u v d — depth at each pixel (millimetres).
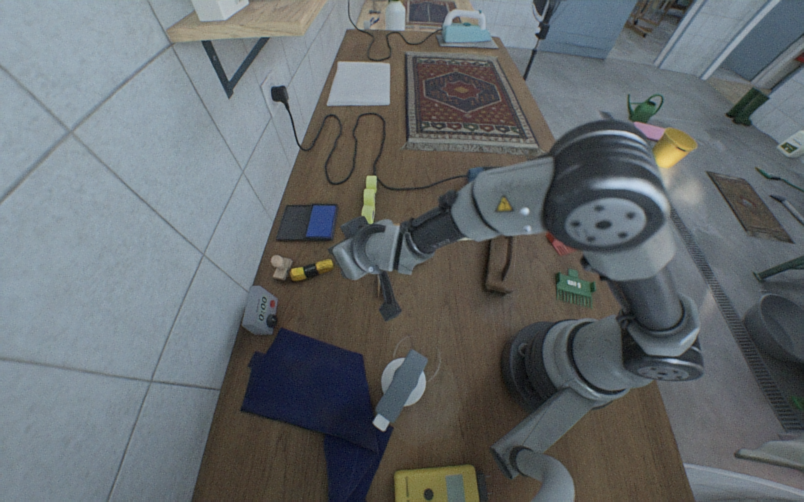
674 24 4812
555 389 380
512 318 566
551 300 588
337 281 607
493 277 568
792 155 2247
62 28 204
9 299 183
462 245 664
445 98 1018
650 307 203
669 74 3232
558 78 2885
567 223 152
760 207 1857
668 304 198
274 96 624
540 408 361
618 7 2757
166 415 350
